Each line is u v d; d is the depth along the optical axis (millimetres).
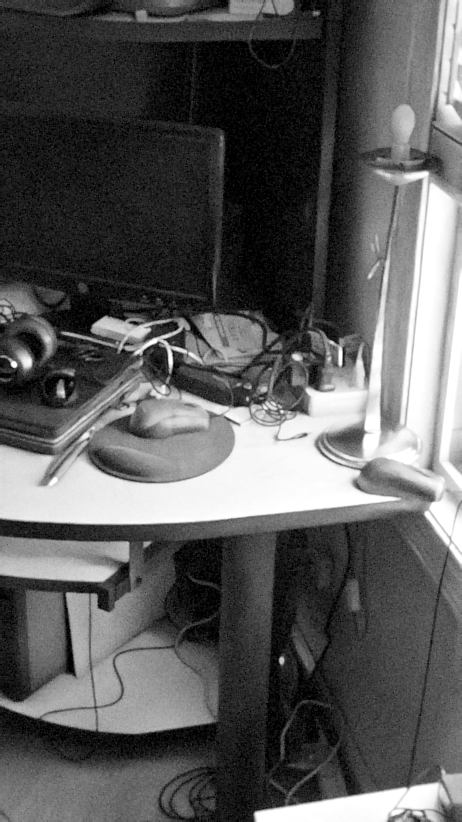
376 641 2125
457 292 1800
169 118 2467
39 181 2109
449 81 1593
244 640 1875
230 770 1991
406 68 1741
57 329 2159
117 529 1652
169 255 2065
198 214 2017
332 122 1906
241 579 1829
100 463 1785
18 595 2219
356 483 1759
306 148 1989
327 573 2330
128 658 2452
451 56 1581
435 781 1916
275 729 2316
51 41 2350
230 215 2273
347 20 2003
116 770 2320
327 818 1474
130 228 2075
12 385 1862
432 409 1904
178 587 2666
